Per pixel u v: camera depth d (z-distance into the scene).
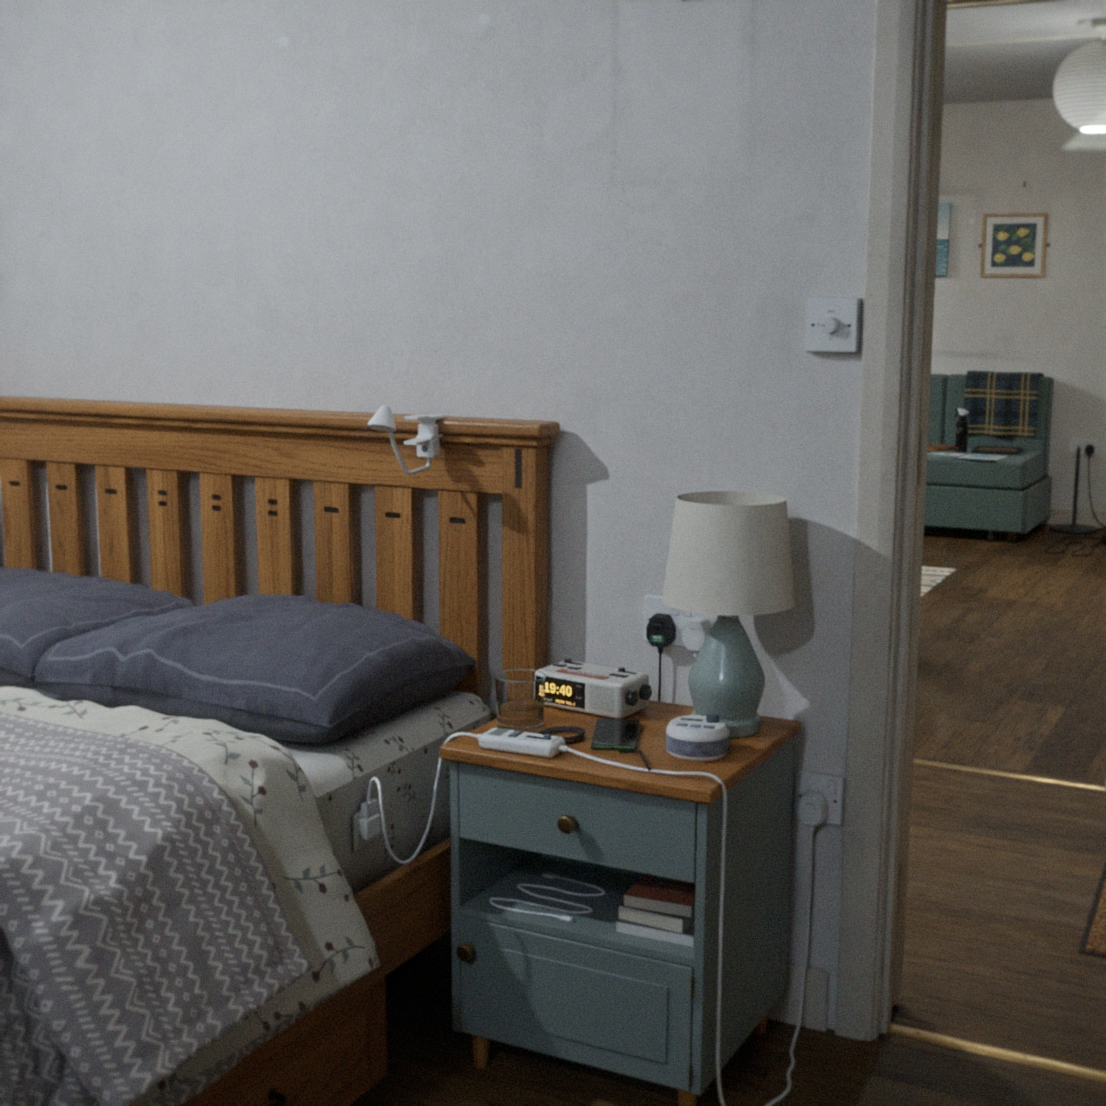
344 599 2.885
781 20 2.386
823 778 2.539
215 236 2.974
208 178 2.960
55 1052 1.689
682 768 2.260
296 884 2.010
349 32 2.760
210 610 2.646
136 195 3.051
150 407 2.995
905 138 2.313
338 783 2.281
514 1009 2.390
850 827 2.521
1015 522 7.742
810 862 2.559
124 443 3.080
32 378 3.264
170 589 3.088
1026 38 6.214
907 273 2.354
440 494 2.748
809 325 2.416
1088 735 4.372
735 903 2.328
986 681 4.985
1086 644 5.522
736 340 2.503
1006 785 3.921
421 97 2.710
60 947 1.630
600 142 2.562
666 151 2.509
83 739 1.981
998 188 8.321
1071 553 7.457
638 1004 2.281
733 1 2.417
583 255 2.609
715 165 2.473
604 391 2.630
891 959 2.579
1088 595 6.433
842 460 2.449
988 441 8.343
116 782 1.841
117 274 3.106
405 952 2.379
